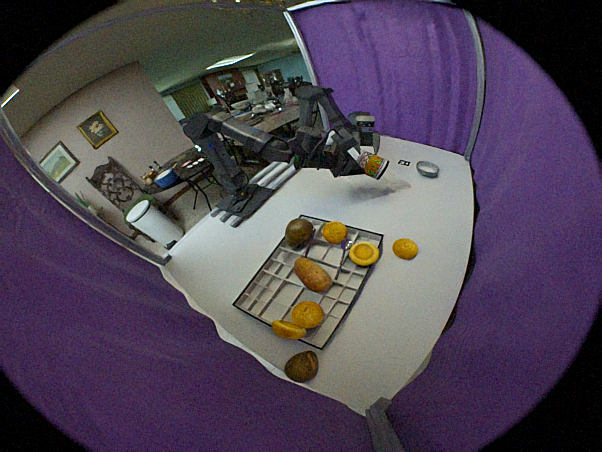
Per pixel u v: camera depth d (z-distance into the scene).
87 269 0.229
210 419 0.100
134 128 1.458
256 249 0.598
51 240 0.166
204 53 1.600
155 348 0.195
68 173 1.065
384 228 0.524
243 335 0.426
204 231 0.721
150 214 1.455
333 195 0.665
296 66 4.467
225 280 0.551
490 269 0.254
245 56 2.855
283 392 0.247
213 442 0.056
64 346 0.061
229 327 0.449
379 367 0.291
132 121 1.378
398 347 0.310
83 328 0.116
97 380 0.057
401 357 0.291
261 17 0.637
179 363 0.187
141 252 0.557
